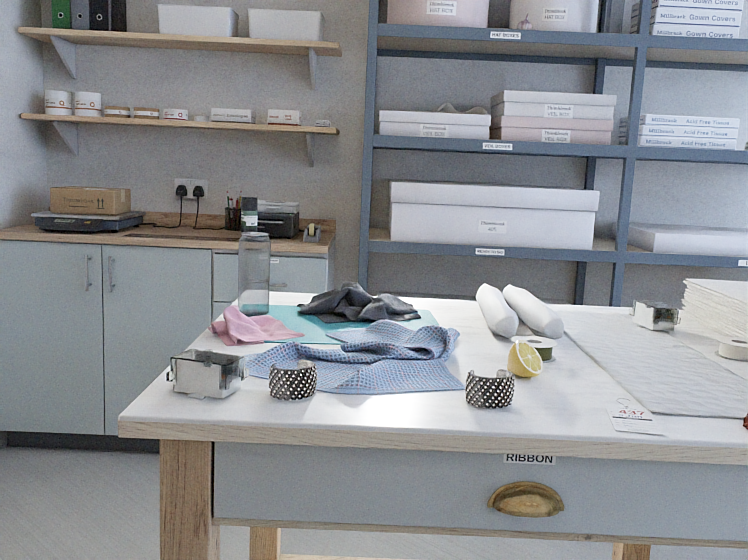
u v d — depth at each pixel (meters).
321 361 1.204
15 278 2.841
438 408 1.007
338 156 3.289
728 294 1.534
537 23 2.775
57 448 3.018
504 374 1.051
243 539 2.369
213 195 3.320
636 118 2.719
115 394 2.916
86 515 2.481
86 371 2.901
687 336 1.523
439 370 1.174
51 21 3.200
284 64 3.224
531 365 1.154
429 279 3.379
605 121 2.795
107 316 2.864
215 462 0.980
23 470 2.803
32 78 3.138
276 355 1.189
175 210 3.332
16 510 2.496
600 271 3.369
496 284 3.382
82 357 2.892
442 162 3.291
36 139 3.198
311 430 0.929
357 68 3.226
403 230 2.806
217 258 2.824
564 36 2.672
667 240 2.802
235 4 3.184
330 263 3.023
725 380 1.200
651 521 0.991
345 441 0.932
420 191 2.775
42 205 3.282
